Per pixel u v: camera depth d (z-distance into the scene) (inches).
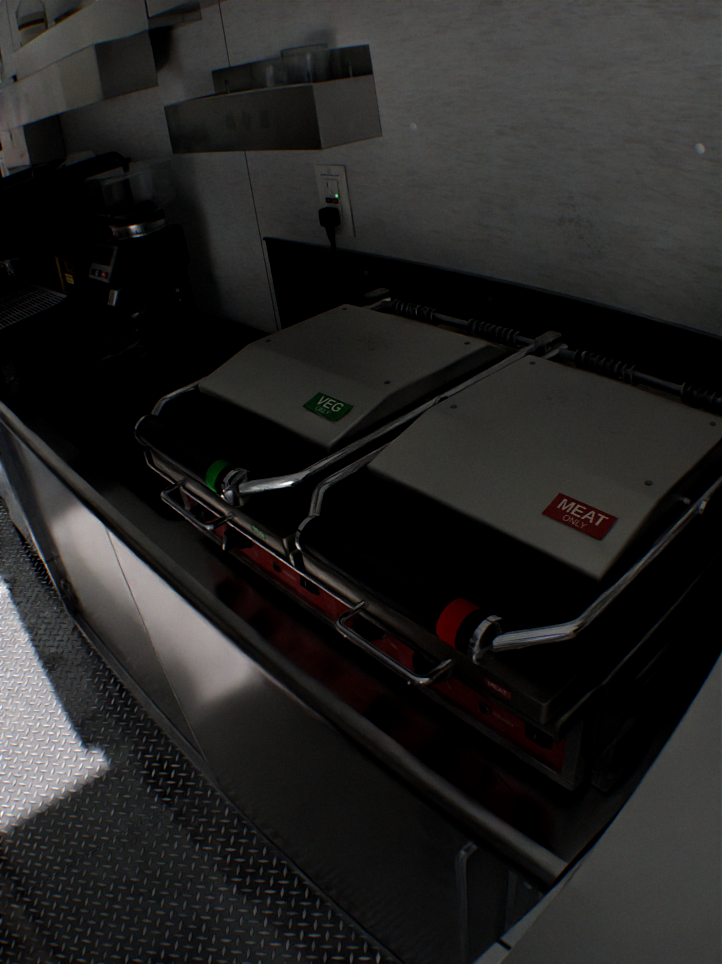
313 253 46.69
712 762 13.26
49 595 90.14
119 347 53.65
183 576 32.62
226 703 43.13
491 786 21.59
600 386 25.02
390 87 34.98
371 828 33.79
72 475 41.82
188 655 44.67
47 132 68.45
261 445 29.48
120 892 54.11
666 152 25.73
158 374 51.75
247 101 37.60
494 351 29.54
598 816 19.91
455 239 37.19
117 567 53.31
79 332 60.06
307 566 24.30
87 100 43.28
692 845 12.52
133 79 42.20
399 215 39.41
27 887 54.36
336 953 48.23
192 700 50.85
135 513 37.36
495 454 22.52
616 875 12.97
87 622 82.78
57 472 43.09
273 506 28.00
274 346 31.63
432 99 33.43
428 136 34.92
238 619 29.79
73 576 74.25
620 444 21.76
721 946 10.95
